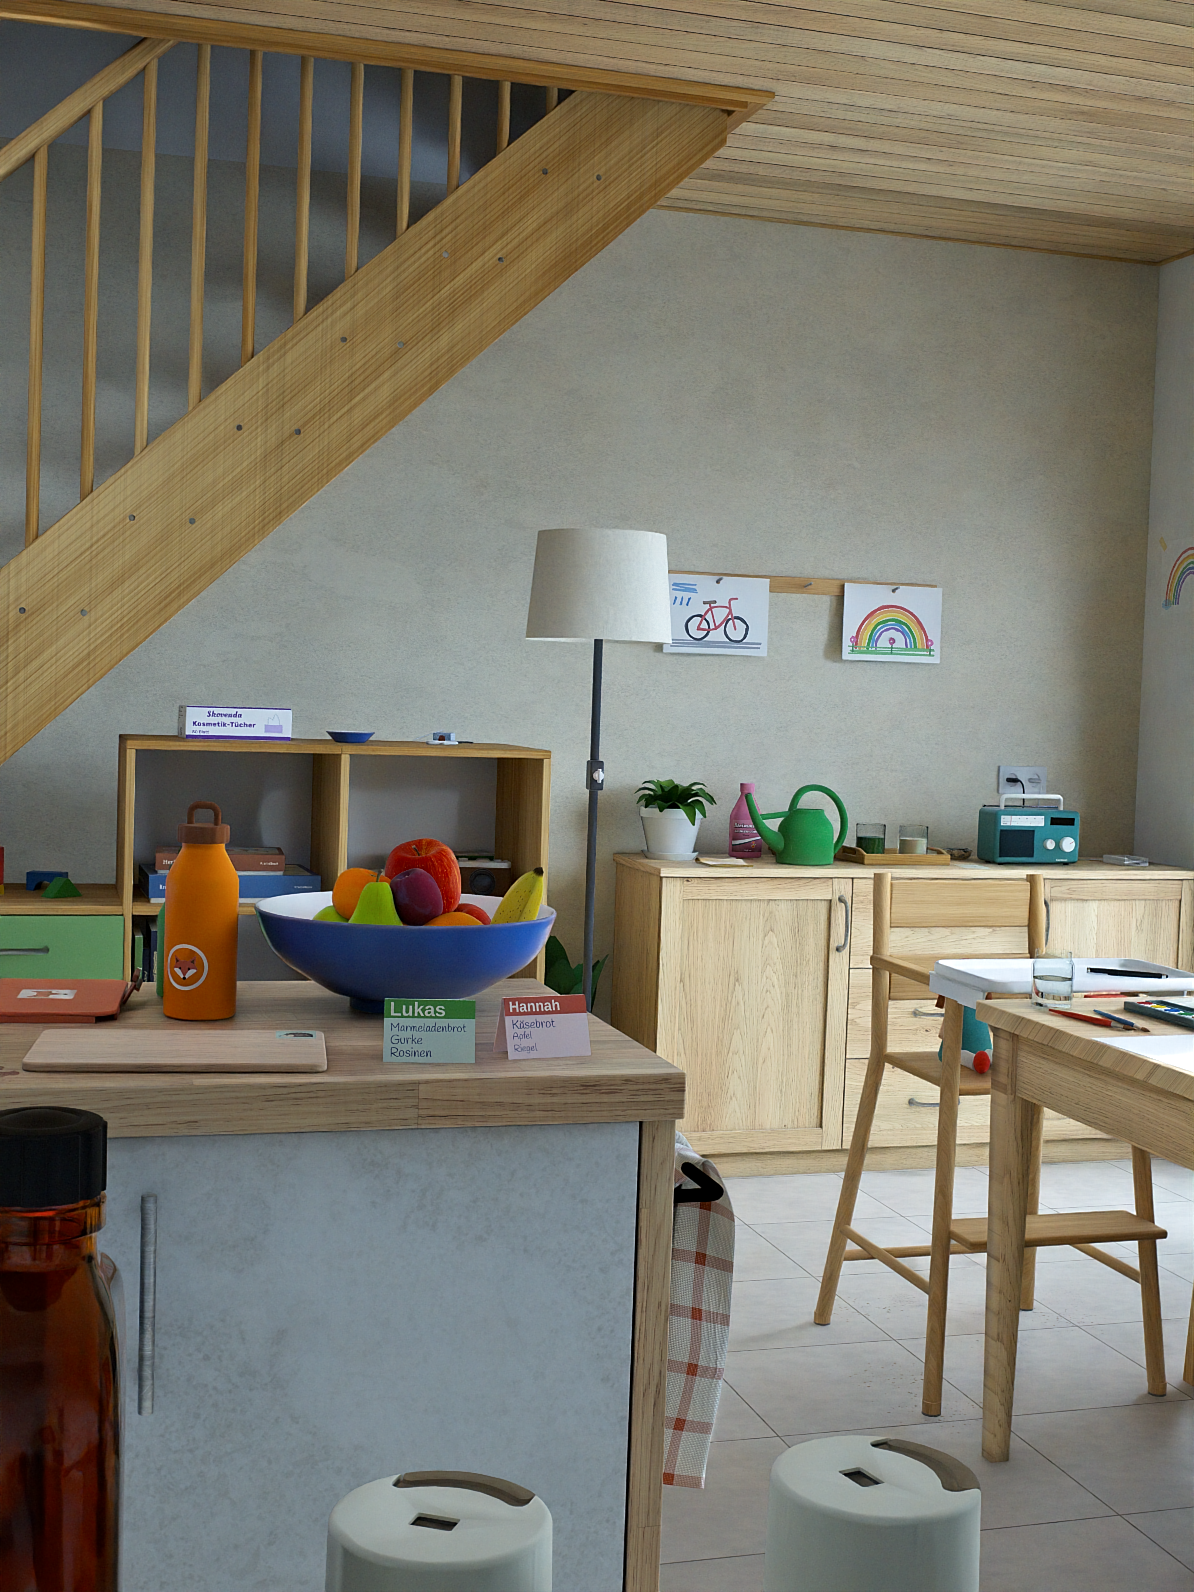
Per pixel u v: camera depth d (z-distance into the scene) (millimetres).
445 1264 1517
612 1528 1570
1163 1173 5006
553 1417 1550
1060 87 3924
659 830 4898
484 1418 1533
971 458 5313
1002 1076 3018
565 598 4274
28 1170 426
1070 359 5384
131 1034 1579
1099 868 5096
